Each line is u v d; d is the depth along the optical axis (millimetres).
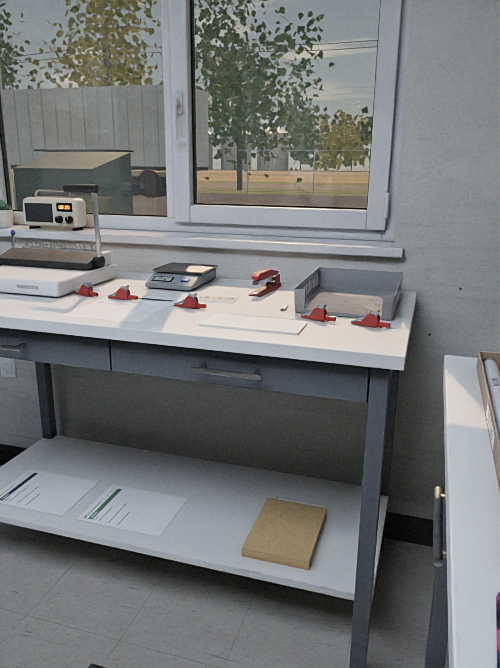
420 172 1707
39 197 2170
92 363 1446
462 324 1787
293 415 2045
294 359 1279
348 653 1569
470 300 1761
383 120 1795
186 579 1842
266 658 1551
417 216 1742
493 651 460
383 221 1875
